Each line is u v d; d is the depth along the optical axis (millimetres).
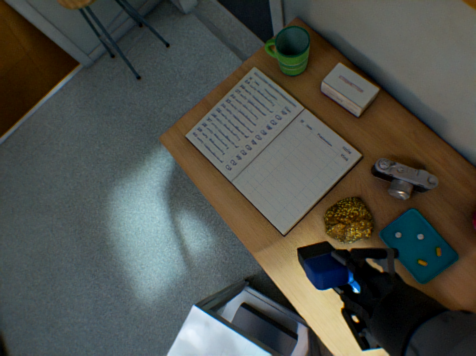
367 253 377
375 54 763
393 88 803
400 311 305
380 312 321
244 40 1958
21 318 1907
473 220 676
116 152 1994
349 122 835
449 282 713
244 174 853
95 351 1765
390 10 621
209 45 2005
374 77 838
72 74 2197
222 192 872
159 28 2117
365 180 797
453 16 517
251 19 1972
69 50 1991
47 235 1983
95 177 1991
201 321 883
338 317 748
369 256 373
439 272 710
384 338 311
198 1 2094
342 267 429
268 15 1951
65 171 2050
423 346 259
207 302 987
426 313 290
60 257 1932
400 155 791
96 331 1788
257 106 883
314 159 820
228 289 1275
